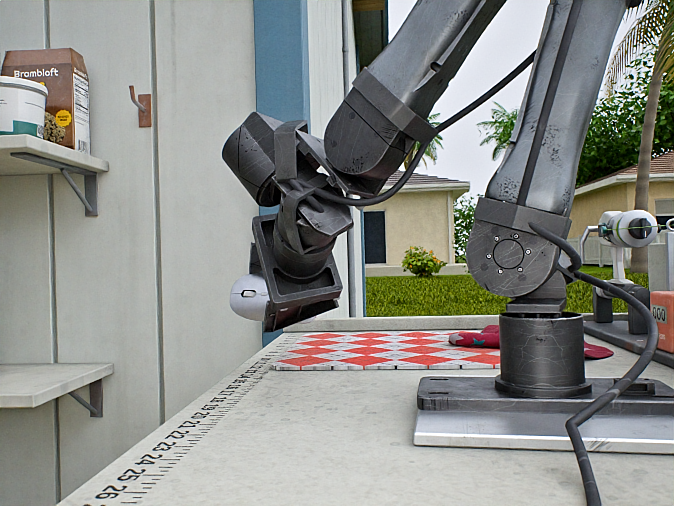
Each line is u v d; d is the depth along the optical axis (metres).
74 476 1.093
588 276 0.465
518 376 0.434
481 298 7.907
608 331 0.799
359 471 0.339
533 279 0.429
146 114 1.080
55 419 1.104
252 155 0.527
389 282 13.136
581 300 7.224
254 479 0.332
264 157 0.524
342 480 0.327
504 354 0.447
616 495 0.297
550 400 0.416
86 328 1.092
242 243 1.066
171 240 1.078
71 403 1.094
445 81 0.492
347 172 0.498
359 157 0.494
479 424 0.394
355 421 0.442
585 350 0.702
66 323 1.096
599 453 0.358
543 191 0.423
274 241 0.563
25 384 0.906
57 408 1.107
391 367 0.635
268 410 0.481
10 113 0.886
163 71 1.081
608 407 0.409
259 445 0.391
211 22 1.073
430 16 0.461
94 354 1.091
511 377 0.440
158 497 0.310
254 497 0.307
